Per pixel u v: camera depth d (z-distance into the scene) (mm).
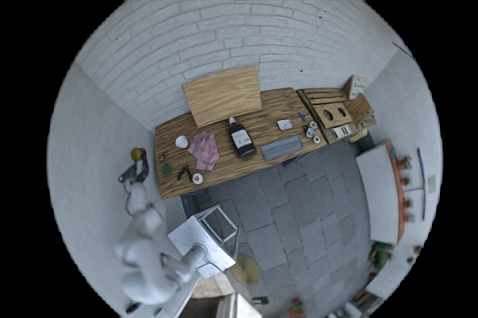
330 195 1538
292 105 912
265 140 822
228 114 846
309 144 819
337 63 683
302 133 842
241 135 735
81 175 167
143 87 485
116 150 441
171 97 680
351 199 1505
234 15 296
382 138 1134
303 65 724
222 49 492
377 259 903
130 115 601
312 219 1452
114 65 226
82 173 175
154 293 100
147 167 460
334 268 1163
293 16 306
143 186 408
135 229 237
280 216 1478
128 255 143
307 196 1543
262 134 834
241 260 1296
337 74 841
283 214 1485
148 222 310
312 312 804
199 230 651
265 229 1432
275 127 850
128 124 576
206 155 765
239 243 1382
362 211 1428
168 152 797
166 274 244
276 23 364
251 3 233
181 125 856
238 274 1226
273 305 1003
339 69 763
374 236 1140
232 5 234
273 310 953
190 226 656
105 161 342
